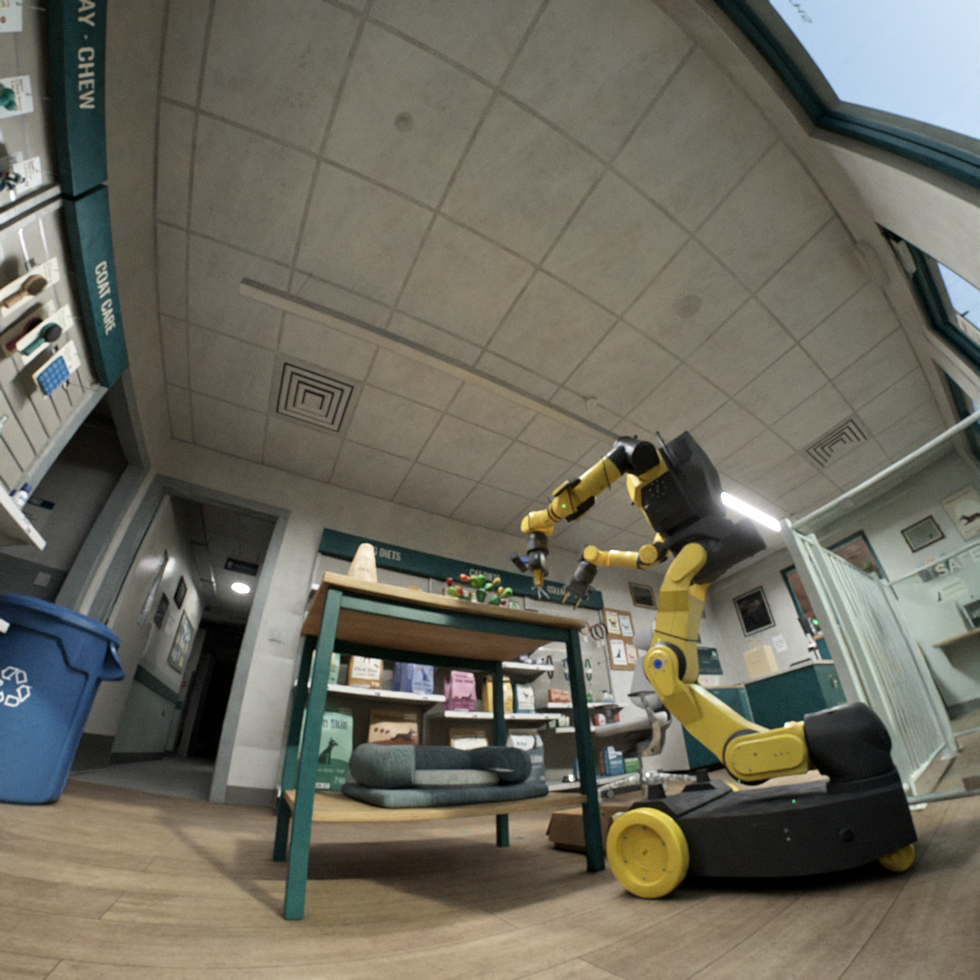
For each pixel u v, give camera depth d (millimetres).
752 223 1704
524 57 1200
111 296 1376
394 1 1021
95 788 1485
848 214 1493
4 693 942
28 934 305
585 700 1237
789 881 609
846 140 1020
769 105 1191
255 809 1836
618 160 1522
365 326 1872
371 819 779
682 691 1019
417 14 1064
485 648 1570
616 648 4073
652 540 4429
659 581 5140
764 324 2192
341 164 1507
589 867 948
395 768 948
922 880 426
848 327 2150
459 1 1035
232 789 1929
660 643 1155
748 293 2032
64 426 1398
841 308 2046
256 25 1021
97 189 1028
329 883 829
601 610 4297
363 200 1650
